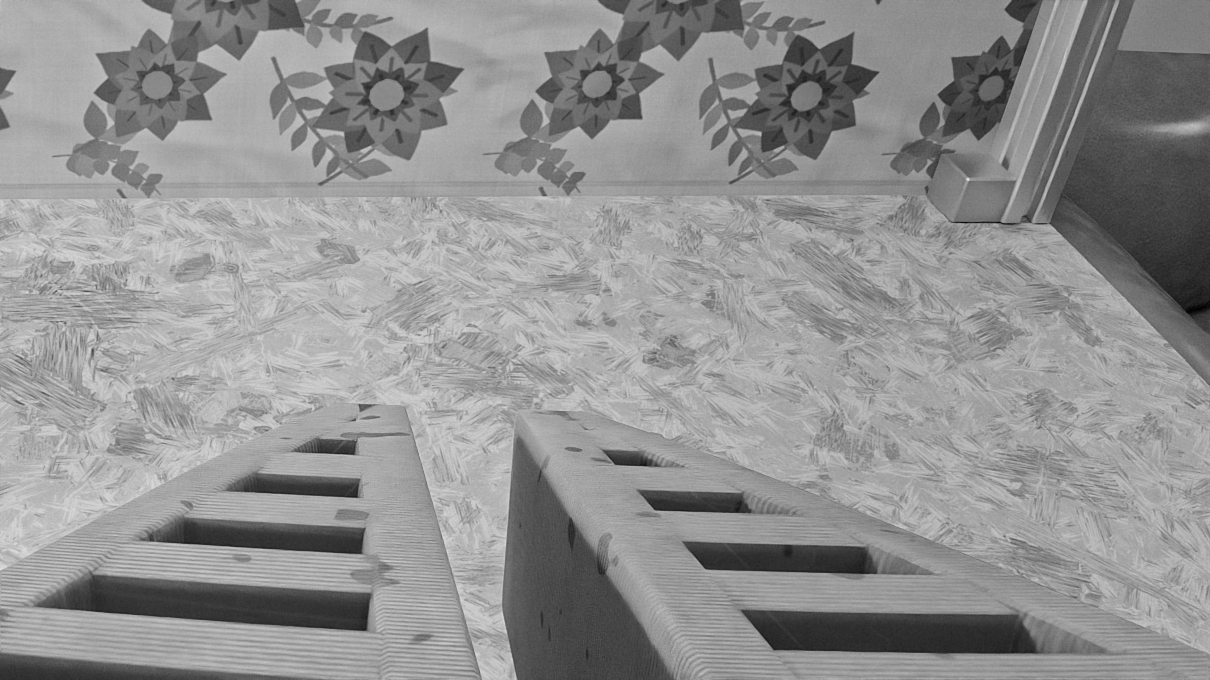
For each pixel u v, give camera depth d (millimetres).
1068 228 958
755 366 713
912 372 701
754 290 775
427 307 773
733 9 795
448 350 738
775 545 51
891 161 848
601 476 61
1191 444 633
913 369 703
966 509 609
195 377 726
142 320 772
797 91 823
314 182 876
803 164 853
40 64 837
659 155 854
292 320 767
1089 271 776
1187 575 557
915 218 836
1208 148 1172
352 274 805
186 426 692
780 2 791
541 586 65
